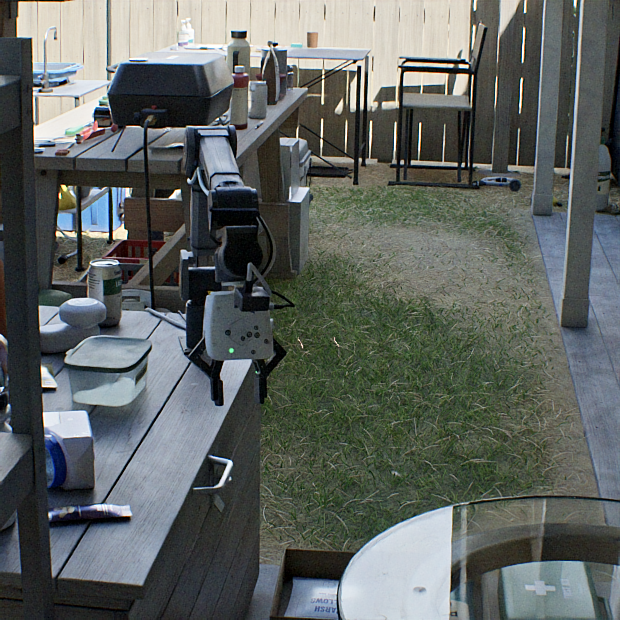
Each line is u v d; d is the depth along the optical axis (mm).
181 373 2261
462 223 6239
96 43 7829
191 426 2022
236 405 2311
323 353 4316
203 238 2306
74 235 5883
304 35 7678
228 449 2246
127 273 4722
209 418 2057
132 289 3825
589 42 4367
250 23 8256
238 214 1945
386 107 7745
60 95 5060
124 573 1549
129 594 1526
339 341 4446
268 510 3139
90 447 1759
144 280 4068
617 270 5458
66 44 7851
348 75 7716
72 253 5485
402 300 4964
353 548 2954
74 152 3615
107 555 1593
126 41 7807
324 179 7316
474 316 4787
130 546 1619
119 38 7806
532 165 7738
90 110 4460
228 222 1952
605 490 3262
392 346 4409
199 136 2151
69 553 1595
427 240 5934
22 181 1326
